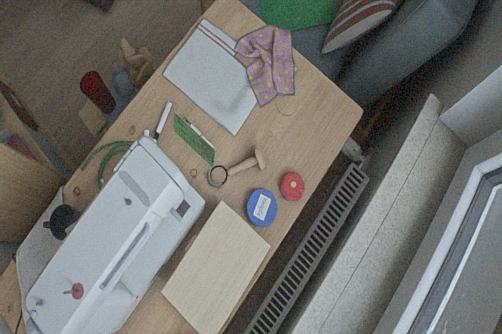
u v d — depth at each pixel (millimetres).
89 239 548
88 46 1793
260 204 804
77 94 1724
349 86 1166
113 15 1839
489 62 571
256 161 826
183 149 870
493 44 602
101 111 1210
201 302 701
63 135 1671
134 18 1831
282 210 831
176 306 699
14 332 760
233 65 920
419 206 667
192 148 870
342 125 883
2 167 889
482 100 584
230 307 698
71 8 1859
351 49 1322
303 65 925
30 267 793
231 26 956
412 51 839
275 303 844
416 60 851
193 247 727
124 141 876
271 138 875
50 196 1177
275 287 845
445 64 967
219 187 839
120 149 871
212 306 699
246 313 1081
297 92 906
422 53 818
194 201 744
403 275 635
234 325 1274
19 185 995
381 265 640
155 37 1800
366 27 1019
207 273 714
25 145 1155
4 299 779
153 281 778
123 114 894
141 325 769
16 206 1033
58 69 1763
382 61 954
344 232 940
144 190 567
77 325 537
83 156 1643
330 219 885
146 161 579
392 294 627
